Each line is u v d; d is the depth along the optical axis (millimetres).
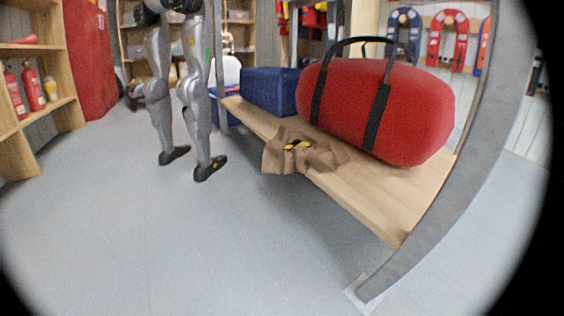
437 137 254
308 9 1835
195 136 602
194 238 437
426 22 1140
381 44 1656
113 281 280
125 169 710
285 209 545
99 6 1294
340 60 462
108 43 1645
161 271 334
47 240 308
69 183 567
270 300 292
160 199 565
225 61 1472
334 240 426
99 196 535
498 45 74
